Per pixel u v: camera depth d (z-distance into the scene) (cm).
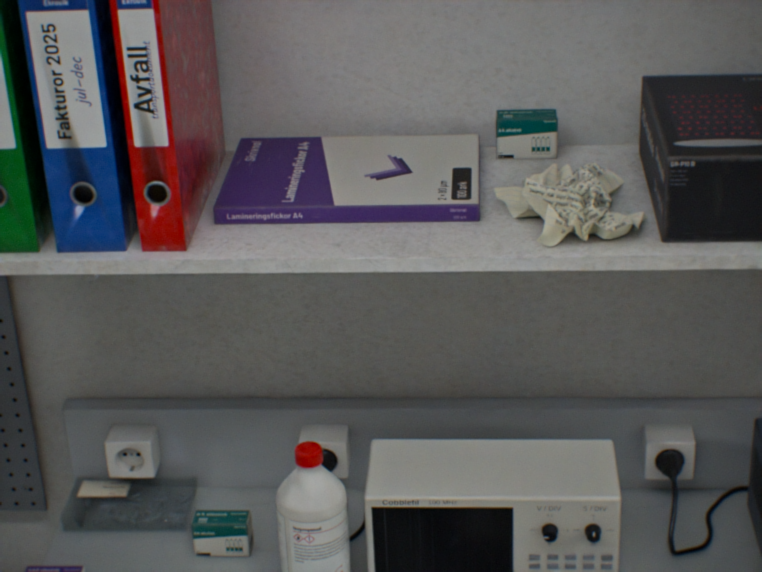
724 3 175.0
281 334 199.6
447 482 177.7
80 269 159.0
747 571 185.9
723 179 152.7
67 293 198.8
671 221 155.2
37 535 217.9
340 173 171.8
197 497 205.4
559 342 197.4
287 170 173.3
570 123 183.1
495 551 178.0
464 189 166.1
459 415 199.6
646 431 196.9
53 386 205.8
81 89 151.7
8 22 151.1
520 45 178.9
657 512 197.8
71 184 156.6
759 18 175.5
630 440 199.7
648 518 196.7
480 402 200.4
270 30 180.1
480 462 181.3
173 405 203.1
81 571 182.8
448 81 181.6
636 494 201.7
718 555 189.0
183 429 203.6
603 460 180.6
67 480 213.0
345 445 197.7
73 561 193.4
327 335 199.2
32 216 158.8
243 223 165.0
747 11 175.2
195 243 161.2
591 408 197.9
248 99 184.4
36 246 160.4
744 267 153.7
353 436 202.3
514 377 200.3
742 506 198.2
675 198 154.0
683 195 153.8
